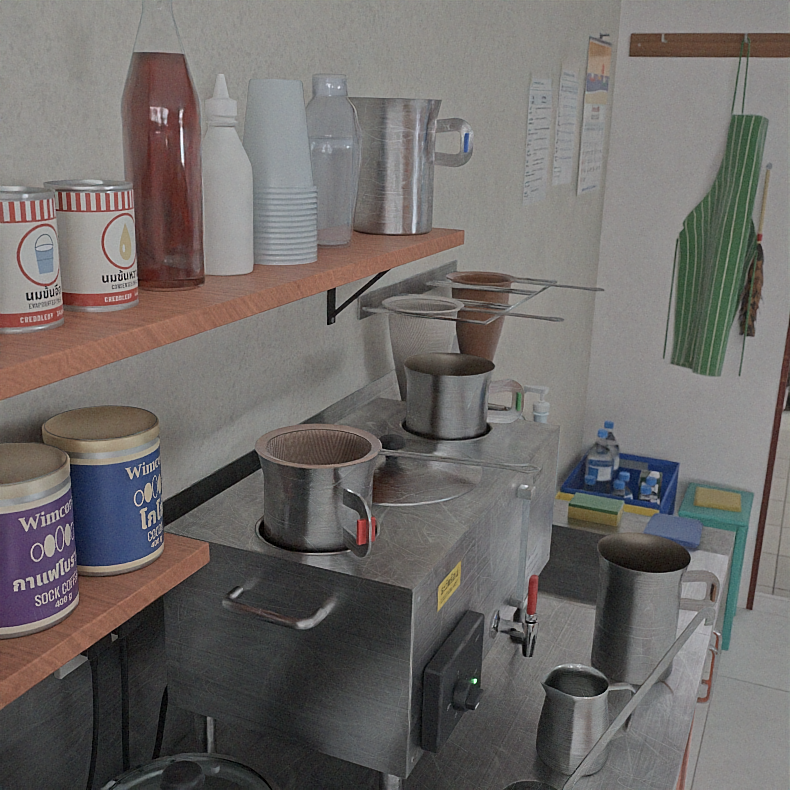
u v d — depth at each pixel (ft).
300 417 4.716
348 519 3.336
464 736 4.183
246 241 3.315
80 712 3.455
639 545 4.802
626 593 4.478
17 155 2.840
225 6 3.678
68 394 3.184
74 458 2.818
